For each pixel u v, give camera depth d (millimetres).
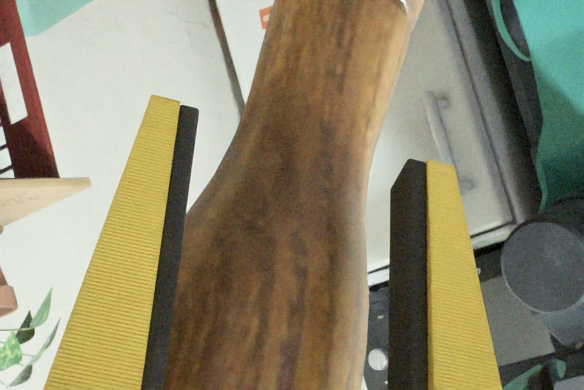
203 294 126
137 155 121
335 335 128
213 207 133
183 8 2757
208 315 124
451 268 123
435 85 2373
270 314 124
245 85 2635
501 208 2312
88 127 2410
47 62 2380
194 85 2702
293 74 141
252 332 123
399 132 2421
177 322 125
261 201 132
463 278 123
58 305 2212
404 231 126
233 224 130
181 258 130
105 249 113
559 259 1489
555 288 1498
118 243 114
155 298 113
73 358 106
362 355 132
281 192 133
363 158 141
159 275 114
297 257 128
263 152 136
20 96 2299
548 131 1752
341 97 140
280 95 140
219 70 2787
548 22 1775
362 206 139
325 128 138
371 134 143
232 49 2652
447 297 121
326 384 125
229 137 2739
